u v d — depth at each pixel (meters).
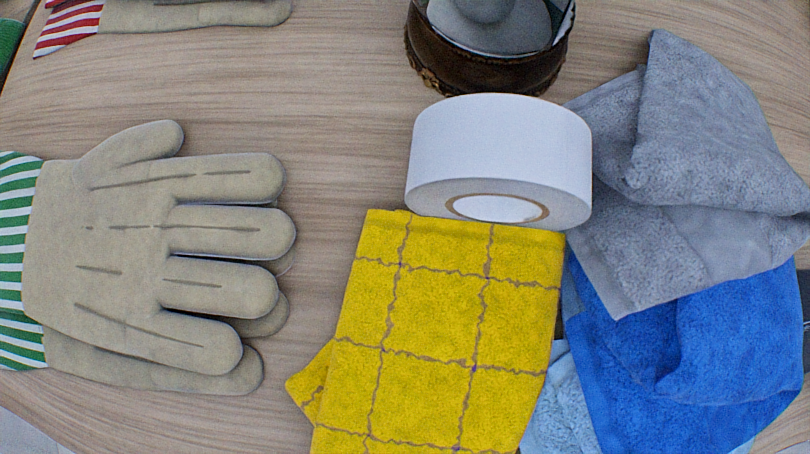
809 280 0.237
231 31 0.298
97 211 0.239
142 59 0.294
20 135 0.281
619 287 0.199
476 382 0.213
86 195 0.241
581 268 0.237
